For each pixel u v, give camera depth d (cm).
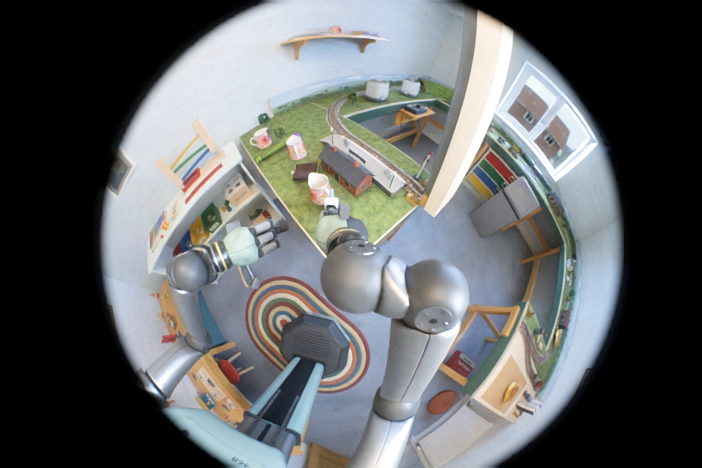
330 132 70.1
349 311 13.1
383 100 87.3
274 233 29.6
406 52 71.2
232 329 103.7
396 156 67.2
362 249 13.7
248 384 85.5
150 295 41.5
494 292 136.3
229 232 22.5
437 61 88.7
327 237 22.8
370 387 100.9
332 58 57.7
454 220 158.9
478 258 147.4
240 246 21.9
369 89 78.5
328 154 52.8
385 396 16.6
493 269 145.0
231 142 65.7
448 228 154.8
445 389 99.7
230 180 82.3
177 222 46.7
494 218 126.5
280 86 59.2
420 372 12.2
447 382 102.8
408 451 61.2
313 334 91.4
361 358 110.2
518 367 37.2
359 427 81.4
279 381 50.0
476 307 95.5
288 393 43.3
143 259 36.7
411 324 11.7
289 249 134.3
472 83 13.5
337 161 51.9
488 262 147.1
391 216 56.5
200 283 16.2
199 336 20.9
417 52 73.0
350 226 23.2
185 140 36.6
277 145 60.5
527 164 98.4
